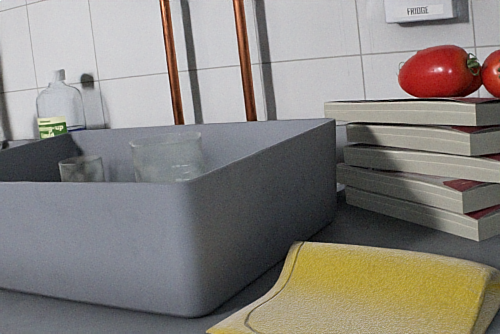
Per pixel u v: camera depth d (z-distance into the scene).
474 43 0.777
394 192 0.626
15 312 0.502
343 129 0.873
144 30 1.004
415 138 0.599
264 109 0.937
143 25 1.003
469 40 0.779
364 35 0.842
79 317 0.481
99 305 0.497
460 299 0.393
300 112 0.911
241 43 0.877
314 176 0.602
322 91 0.888
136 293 0.470
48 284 0.517
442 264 0.419
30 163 0.758
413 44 0.814
